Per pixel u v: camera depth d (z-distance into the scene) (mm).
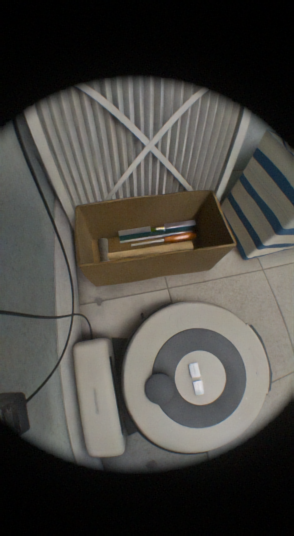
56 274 379
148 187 437
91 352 335
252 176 387
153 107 290
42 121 271
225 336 354
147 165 388
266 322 445
